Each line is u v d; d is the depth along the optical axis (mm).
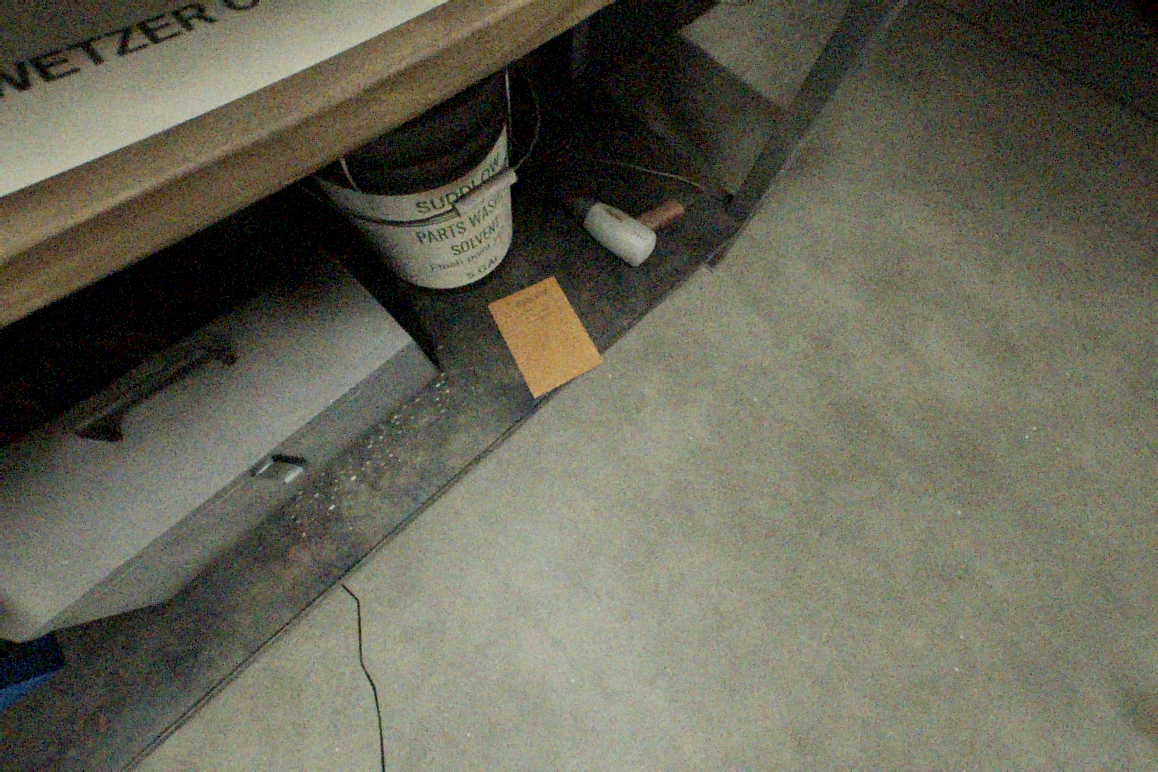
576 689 718
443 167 493
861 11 534
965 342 999
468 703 703
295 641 721
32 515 442
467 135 482
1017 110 1279
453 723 694
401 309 762
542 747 690
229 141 118
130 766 548
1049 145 1235
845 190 1146
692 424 891
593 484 835
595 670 728
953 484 880
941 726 736
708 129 1200
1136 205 1170
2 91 118
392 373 599
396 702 699
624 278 814
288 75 127
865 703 739
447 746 684
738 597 781
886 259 1072
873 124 1237
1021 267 1083
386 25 137
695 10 1316
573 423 877
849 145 1204
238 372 503
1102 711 760
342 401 554
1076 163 1215
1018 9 1442
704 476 854
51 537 436
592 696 716
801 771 701
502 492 820
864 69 1316
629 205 877
